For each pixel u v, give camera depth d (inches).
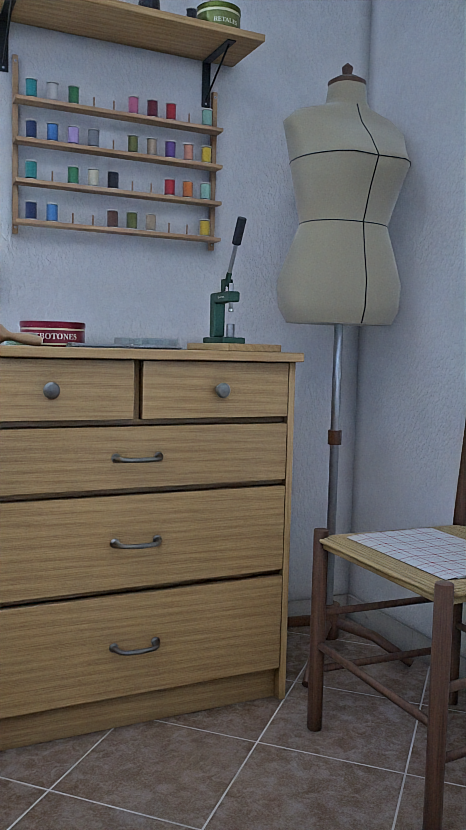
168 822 52.17
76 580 61.13
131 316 78.68
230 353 64.56
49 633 60.54
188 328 81.58
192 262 81.10
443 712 50.05
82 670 62.03
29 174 70.99
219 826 51.88
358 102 75.07
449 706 70.42
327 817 53.18
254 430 67.03
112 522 62.02
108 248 76.98
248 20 81.44
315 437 89.88
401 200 83.32
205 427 64.92
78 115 74.50
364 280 73.87
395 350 84.65
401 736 64.69
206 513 65.69
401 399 83.78
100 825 51.66
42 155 73.34
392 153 72.64
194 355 63.12
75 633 61.49
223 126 81.27
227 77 80.97
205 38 73.65
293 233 86.15
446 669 49.81
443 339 77.31
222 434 65.69
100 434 60.92
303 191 74.26
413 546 60.55
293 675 76.28
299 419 88.69
